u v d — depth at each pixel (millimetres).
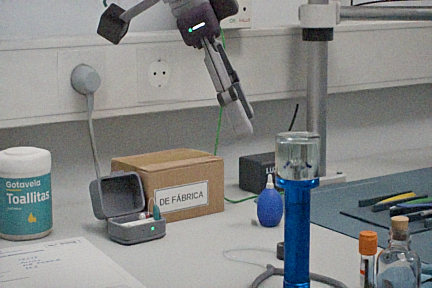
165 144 1323
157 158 1186
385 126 1576
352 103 1524
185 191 1156
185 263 986
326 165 1486
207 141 1365
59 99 1159
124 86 1212
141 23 1272
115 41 823
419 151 1597
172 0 776
